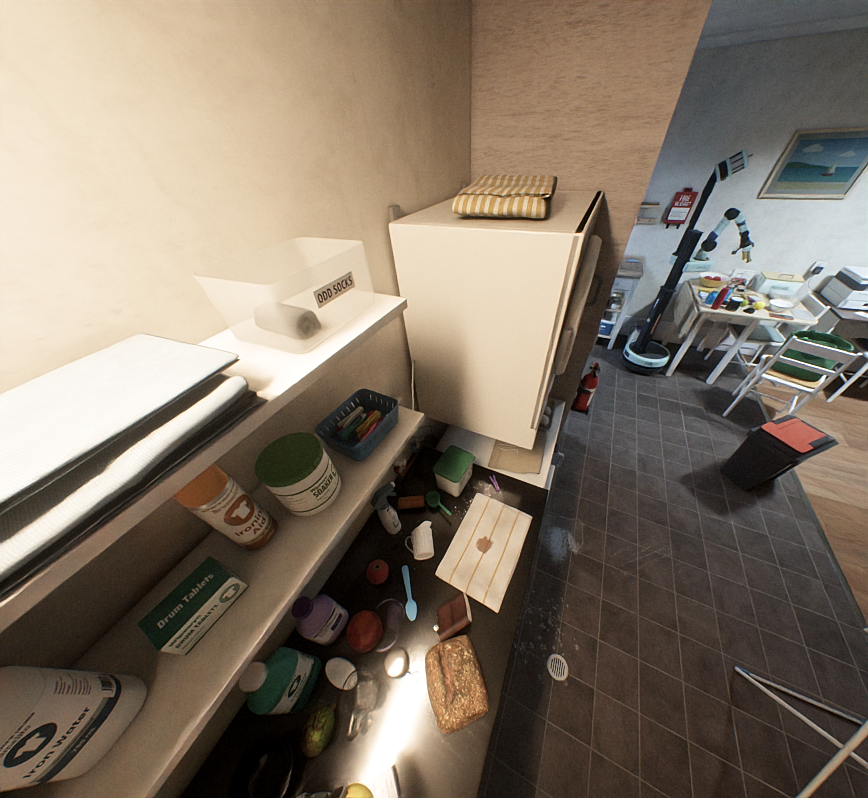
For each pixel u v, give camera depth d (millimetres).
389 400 709
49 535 202
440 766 649
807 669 1370
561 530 1900
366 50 575
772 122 2204
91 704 320
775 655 1411
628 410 2676
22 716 271
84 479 230
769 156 2310
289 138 487
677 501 2010
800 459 1705
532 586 1673
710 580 1655
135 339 349
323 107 526
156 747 347
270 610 444
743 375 2968
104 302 347
